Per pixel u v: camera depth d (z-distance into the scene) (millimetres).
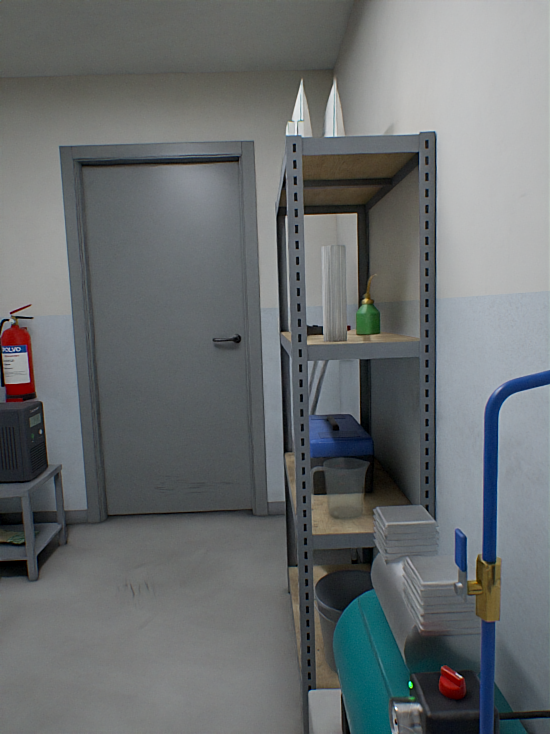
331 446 1611
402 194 1548
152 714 1539
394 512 944
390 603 828
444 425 1262
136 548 2637
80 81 2720
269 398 2935
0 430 2348
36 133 2743
